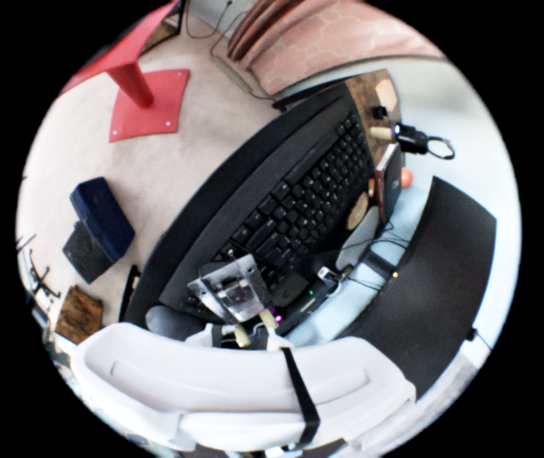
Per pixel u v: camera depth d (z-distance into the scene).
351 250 0.388
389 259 0.497
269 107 0.719
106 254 0.395
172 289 0.164
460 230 0.167
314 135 0.159
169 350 0.055
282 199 0.180
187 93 0.460
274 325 0.281
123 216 0.558
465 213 0.156
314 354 0.072
